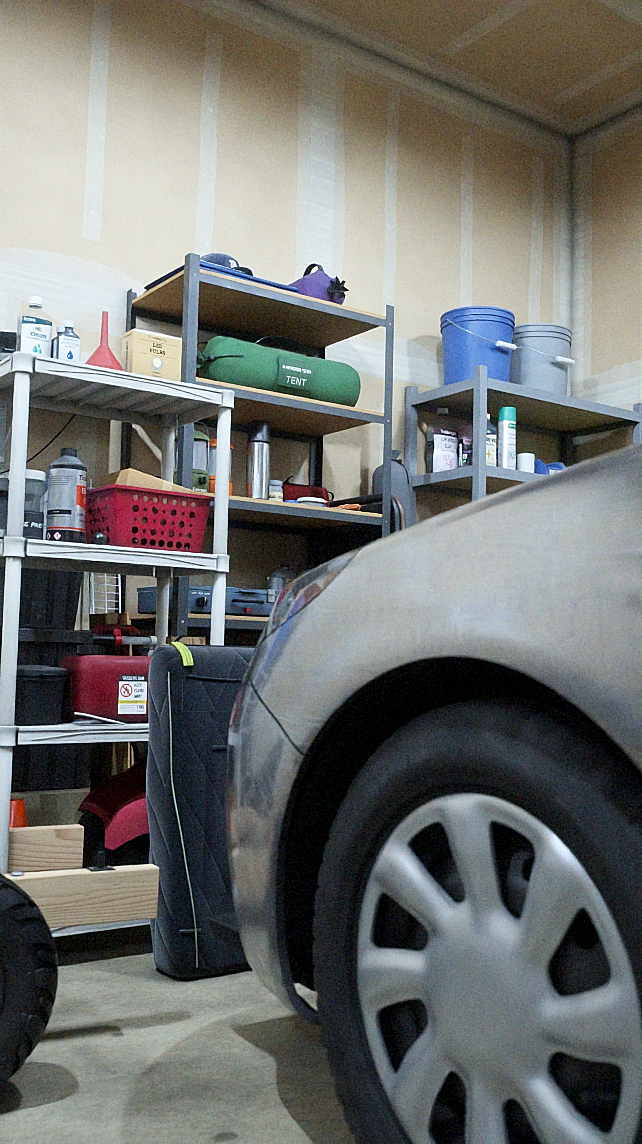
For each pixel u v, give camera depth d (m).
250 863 1.517
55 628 2.987
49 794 2.847
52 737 2.297
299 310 3.548
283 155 3.947
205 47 3.779
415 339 4.268
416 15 3.968
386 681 1.294
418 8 3.925
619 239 4.607
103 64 3.549
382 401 4.155
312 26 4.053
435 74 4.365
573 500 1.097
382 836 1.288
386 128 4.239
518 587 1.102
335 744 1.383
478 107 4.538
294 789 1.392
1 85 3.345
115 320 3.526
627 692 0.954
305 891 1.455
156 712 2.275
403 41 4.137
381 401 4.152
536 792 1.072
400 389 4.210
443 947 1.180
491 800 1.143
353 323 3.672
